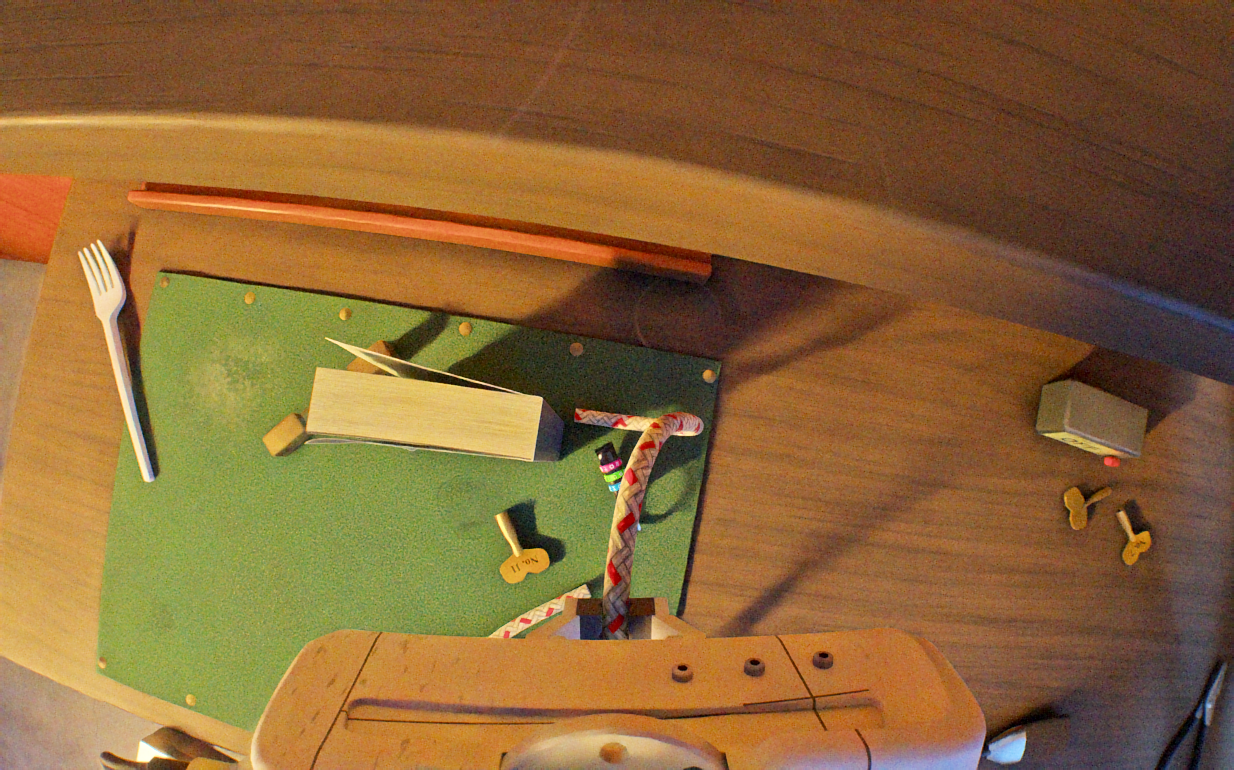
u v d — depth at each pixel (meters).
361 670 0.173
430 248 0.481
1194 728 0.438
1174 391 0.467
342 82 0.061
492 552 0.458
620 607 0.232
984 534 0.458
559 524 0.459
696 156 0.060
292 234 0.484
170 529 0.460
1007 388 0.468
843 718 0.151
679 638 0.206
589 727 0.132
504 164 0.064
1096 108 0.061
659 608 0.231
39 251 1.206
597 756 0.131
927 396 0.468
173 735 0.459
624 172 0.062
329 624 0.454
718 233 0.073
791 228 0.067
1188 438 0.463
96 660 0.451
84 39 0.063
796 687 0.163
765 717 0.155
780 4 0.062
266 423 0.467
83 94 0.062
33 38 0.063
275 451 0.443
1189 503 0.457
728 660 0.179
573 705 0.160
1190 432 0.463
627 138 0.060
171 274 0.479
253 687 0.449
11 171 0.081
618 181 0.064
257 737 0.140
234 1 0.063
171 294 0.478
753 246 0.074
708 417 0.465
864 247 0.067
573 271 0.478
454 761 0.136
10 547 0.462
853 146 0.060
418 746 0.142
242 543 0.459
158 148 0.068
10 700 1.275
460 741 0.148
